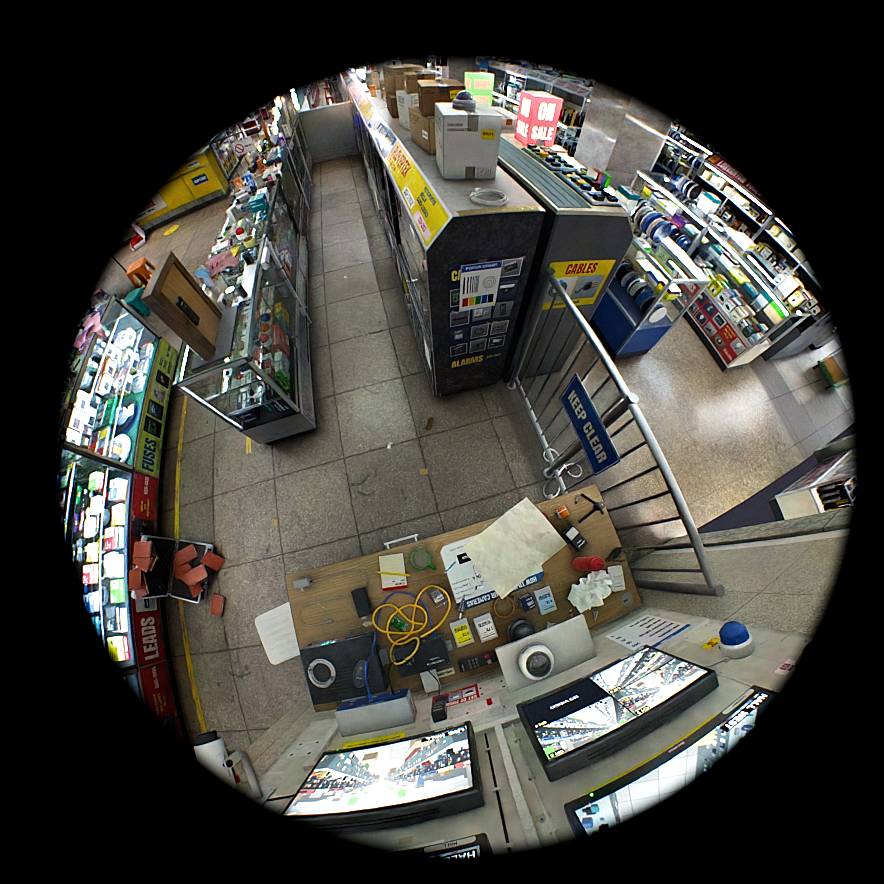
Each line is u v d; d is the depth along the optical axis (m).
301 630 0.975
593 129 2.548
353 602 1.025
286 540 1.843
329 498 1.960
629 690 0.476
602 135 2.487
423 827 0.323
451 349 1.735
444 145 0.940
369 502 1.961
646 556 1.834
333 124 3.620
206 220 3.523
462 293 1.338
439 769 0.412
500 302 1.469
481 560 1.096
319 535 1.867
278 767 0.530
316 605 1.013
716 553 1.225
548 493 2.017
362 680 0.841
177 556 1.607
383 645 0.974
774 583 0.675
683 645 0.629
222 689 1.444
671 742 0.348
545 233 1.158
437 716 0.648
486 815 0.329
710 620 0.675
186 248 3.213
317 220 3.278
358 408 2.216
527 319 1.662
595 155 2.747
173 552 1.667
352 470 2.038
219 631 1.587
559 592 1.058
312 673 0.860
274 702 1.453
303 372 2.076
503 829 0.290
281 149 2.293
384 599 1.035
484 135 0.912
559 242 1.177
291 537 1.853
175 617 1.584
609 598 1.048
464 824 0.318
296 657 1.575
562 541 1.074
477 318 1.541
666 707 0.384
